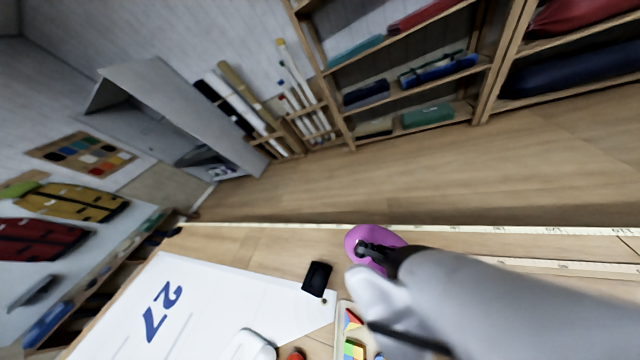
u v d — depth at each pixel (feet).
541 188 3.046
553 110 4.078
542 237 1.326
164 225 8.131
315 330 1.540
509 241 1.395
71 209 5.693
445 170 4.198
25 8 4.941
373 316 0.365
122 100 7.415
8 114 5.228
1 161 5.004
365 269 0.415
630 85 3.689
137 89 4.984
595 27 2.883
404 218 3.771
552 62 3.675
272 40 4.753
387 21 4.056
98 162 6.625
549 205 2.825
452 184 3.851
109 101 6.696
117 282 6.532
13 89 5.374
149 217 7.458
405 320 0.356
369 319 0.366
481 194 3.422
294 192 6.423
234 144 7.773
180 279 2.906
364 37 4.392
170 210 7.624
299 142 7.929
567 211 2.674
